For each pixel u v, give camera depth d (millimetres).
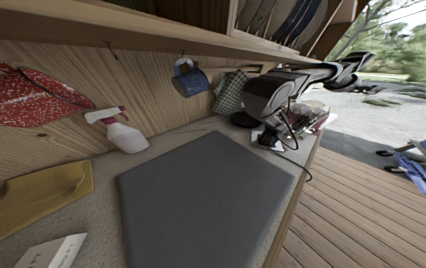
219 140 481
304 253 661
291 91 191
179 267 180
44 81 163
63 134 296
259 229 224
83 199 269
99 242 206
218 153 415
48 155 303
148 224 226
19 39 166
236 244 204
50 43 199
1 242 202
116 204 261
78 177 308
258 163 375
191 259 188
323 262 632
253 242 207
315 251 671
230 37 169
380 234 747
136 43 167
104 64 263
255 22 237
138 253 191
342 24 707
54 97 136
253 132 542
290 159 404
